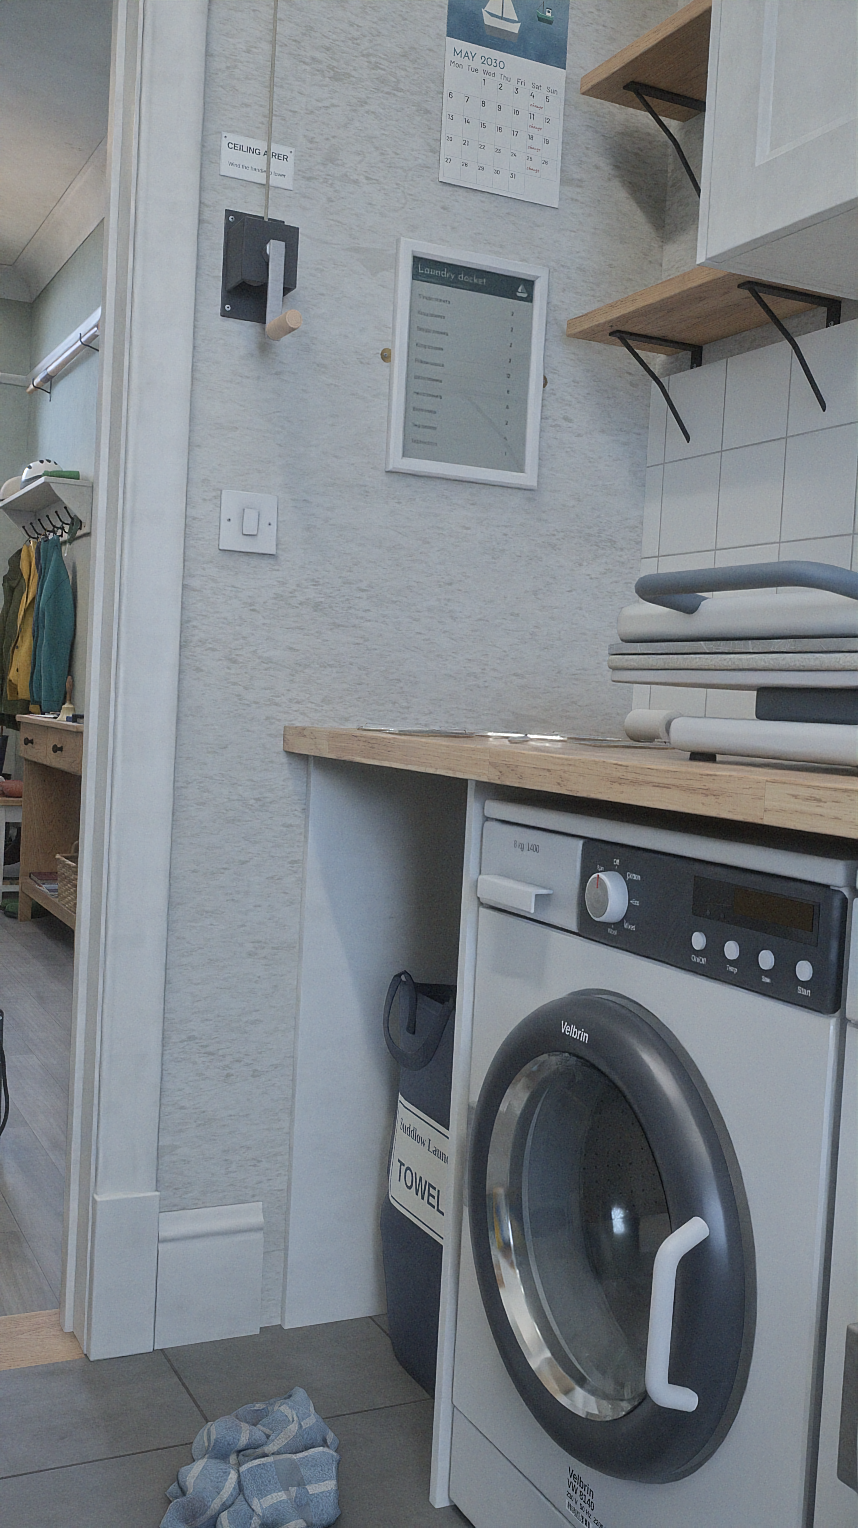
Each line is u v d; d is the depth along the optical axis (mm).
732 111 1684
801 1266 1161
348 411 2135
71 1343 2076
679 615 1477
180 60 1975
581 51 2266
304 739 2046
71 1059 2113
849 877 1134
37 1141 2995
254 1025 2136
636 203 2329
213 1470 1665
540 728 2317
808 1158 1157
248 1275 2138
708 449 2221
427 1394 1990
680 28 1992
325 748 1974
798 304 2002
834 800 1068
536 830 1558
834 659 1260
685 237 2303
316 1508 1642
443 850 2233
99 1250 2026
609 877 1391
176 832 2064
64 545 6505
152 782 2024
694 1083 1308
